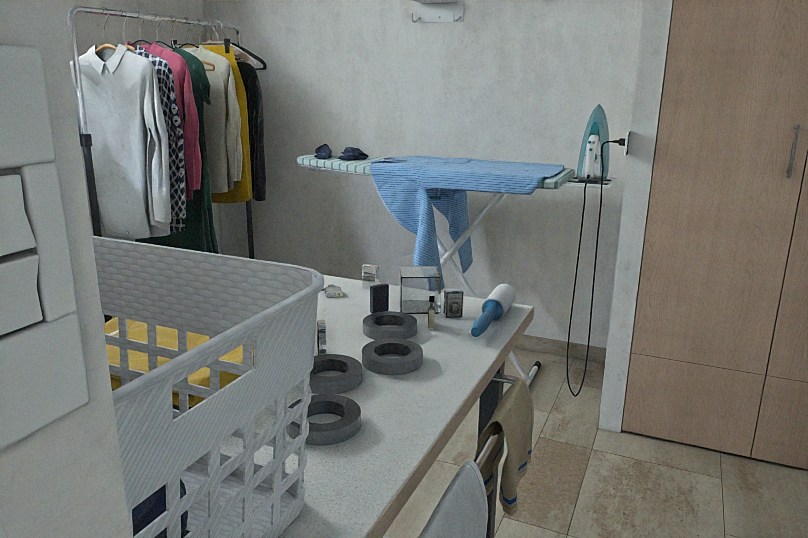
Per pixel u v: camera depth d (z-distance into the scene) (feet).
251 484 1.902
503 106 9.319
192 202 9.293
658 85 6.662
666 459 7.255
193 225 9.422
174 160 8.397
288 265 2.204
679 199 6.861
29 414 0.653
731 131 6.504
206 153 9.265
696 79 6.512
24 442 0.677
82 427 0.744
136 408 1.384
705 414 7.326
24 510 0.687
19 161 0.609
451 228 9.340
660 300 7.206
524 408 3.382
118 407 1.334
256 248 11.786
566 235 9.426
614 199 9.024
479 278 10.155
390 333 3.723
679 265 7.031
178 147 8.333
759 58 6.249
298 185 11.074
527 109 9.192
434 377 3.302
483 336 3.831
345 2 9.888
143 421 1.413
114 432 0.789
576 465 7.122
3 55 0.583
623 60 8.528
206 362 1.576
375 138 10.265
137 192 8.415
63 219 0.662
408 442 2.714
